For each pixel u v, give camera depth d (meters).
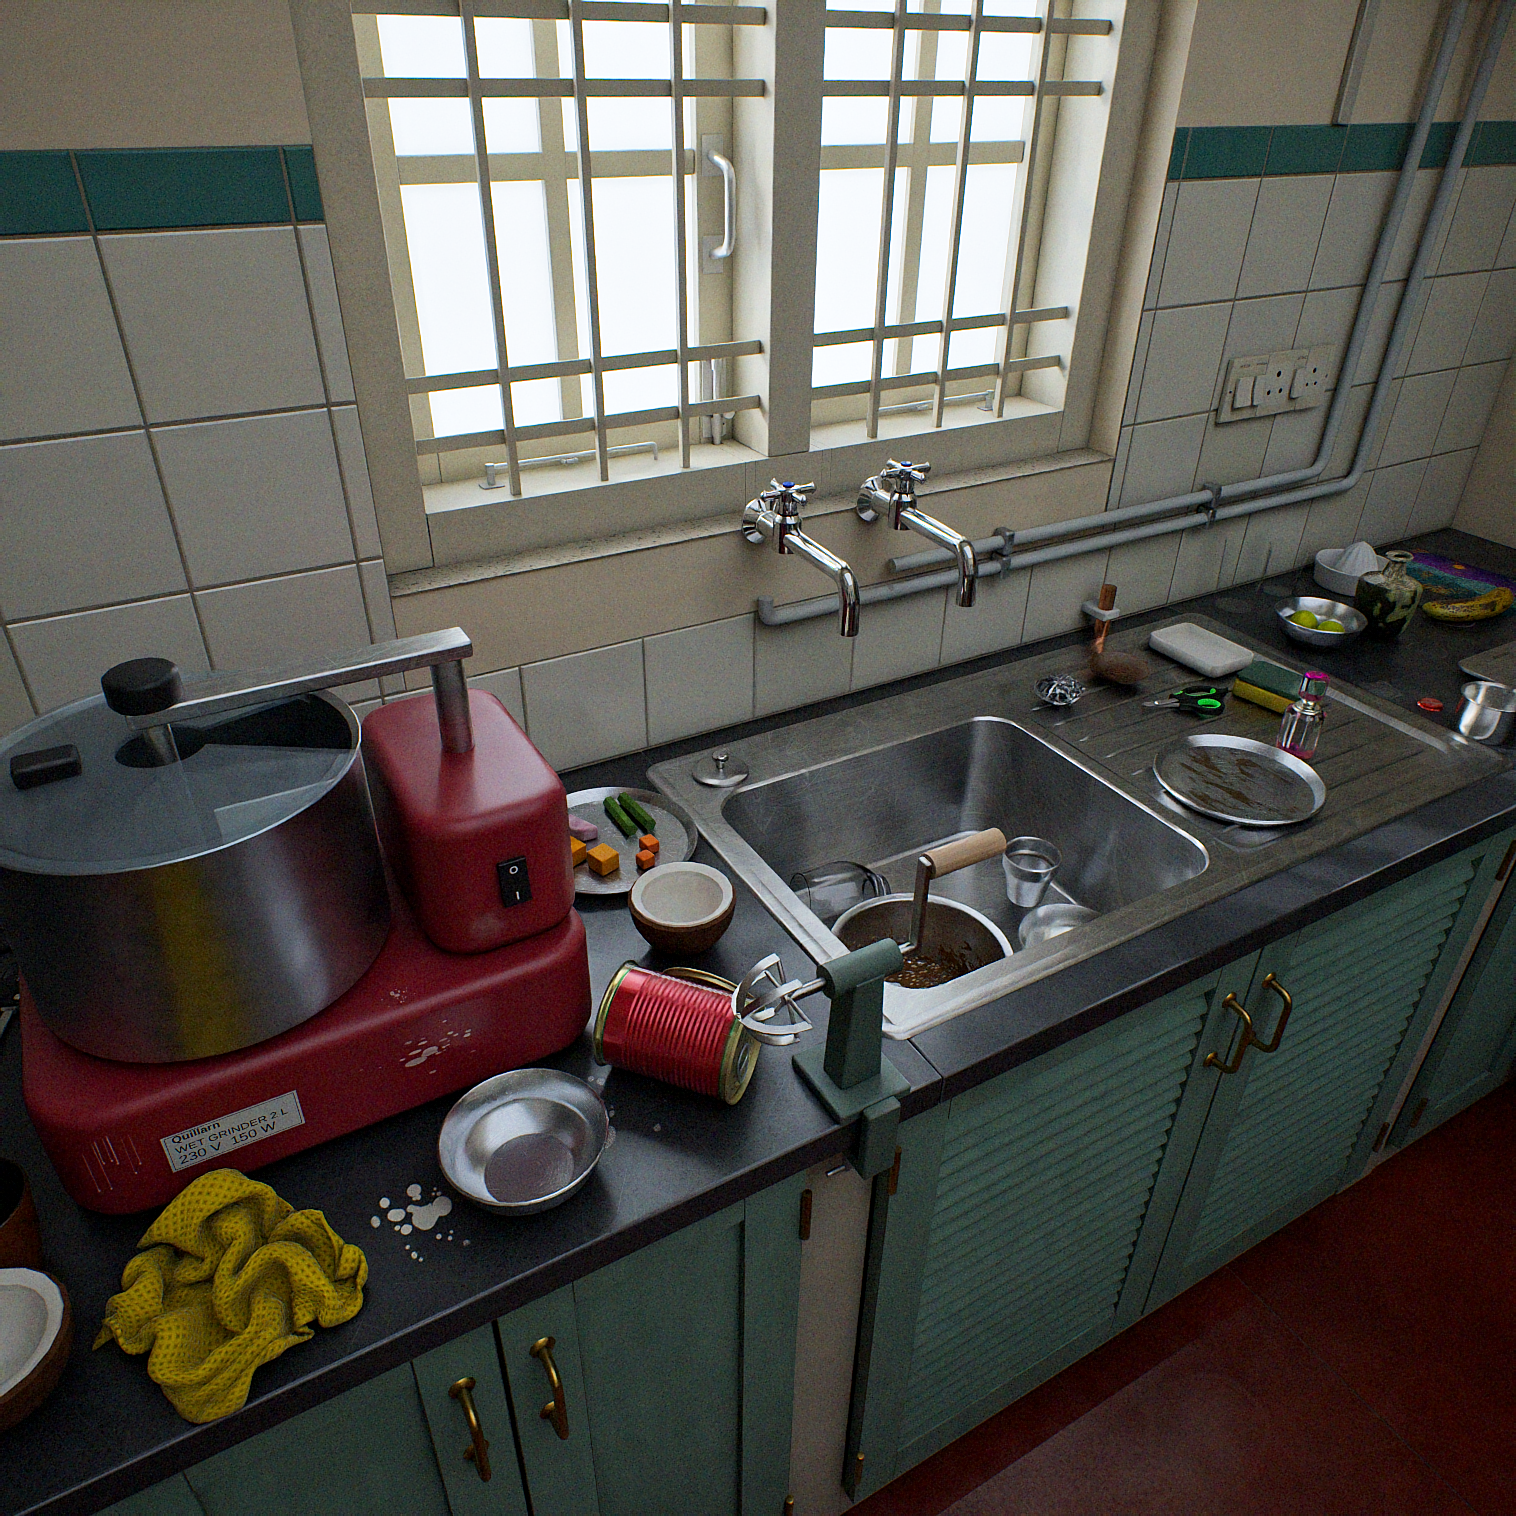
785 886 1.151
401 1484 0.880
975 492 1.459
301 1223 0.770
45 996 0.763
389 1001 0.841
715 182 1.244
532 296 1.215
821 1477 1.307
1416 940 1.411
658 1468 1.075
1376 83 1.477
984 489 1.465
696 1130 0.890
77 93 0.831
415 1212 0.823
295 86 0.896
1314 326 1.633
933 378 1.430
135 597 1.009
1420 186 1.608
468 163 1.116
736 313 1.314
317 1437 0.803
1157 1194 1.364
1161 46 1.335
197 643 1.054
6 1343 0.715
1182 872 1.251
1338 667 1.592
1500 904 1.541
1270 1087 1.402
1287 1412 1.514
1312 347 1.646
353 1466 0.839
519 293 1.207
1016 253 1.395
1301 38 1.380
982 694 1.507
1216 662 1.599
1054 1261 1.312
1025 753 1.439
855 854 1.444
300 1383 0.720
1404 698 1.515
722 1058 0.867
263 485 1.019
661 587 1.286
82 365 0.908
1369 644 1.656
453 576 1.171
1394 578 1.627
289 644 1.098
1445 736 1.425
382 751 0.900
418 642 0.847
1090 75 1.361
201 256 0.914
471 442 1.172
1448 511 2.054
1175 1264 1.513
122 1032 0.756
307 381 0.997
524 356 1.241
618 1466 1.036
